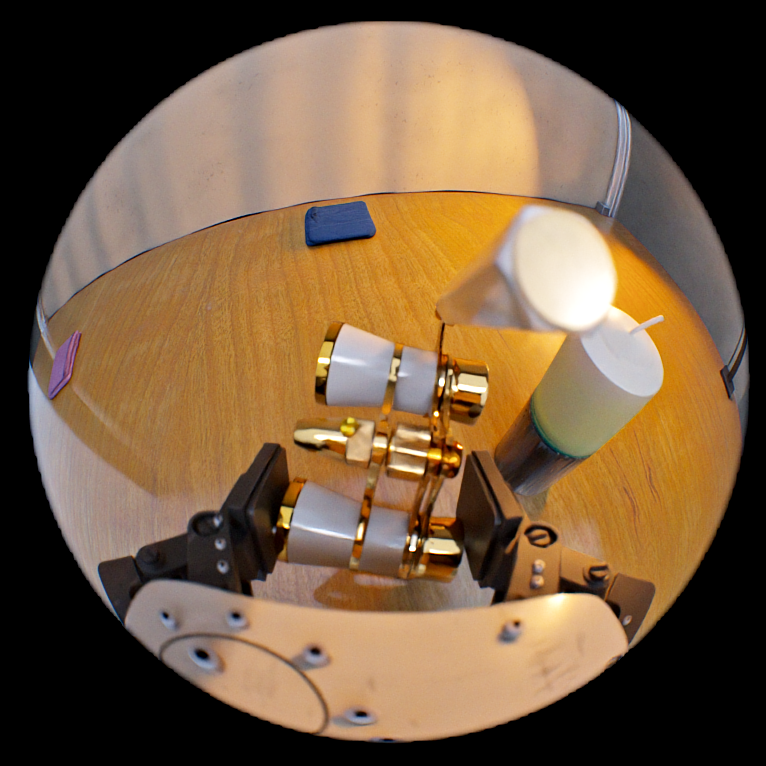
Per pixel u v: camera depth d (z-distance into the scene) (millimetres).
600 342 121
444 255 394
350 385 116
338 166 451
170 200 391
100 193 272
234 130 340
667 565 163
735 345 347
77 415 247
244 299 345
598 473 233
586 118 364
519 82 317
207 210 445
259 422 259
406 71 309
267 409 266
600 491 223
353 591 187
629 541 192
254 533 78
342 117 374
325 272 370
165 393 272
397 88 342
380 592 187
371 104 364
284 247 406
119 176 281
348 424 92
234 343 307
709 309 462
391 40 237
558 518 213
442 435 101
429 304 340
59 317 371
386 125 405
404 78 323
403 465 91
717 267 356
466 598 183
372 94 347
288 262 384
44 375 280
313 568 195
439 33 208
